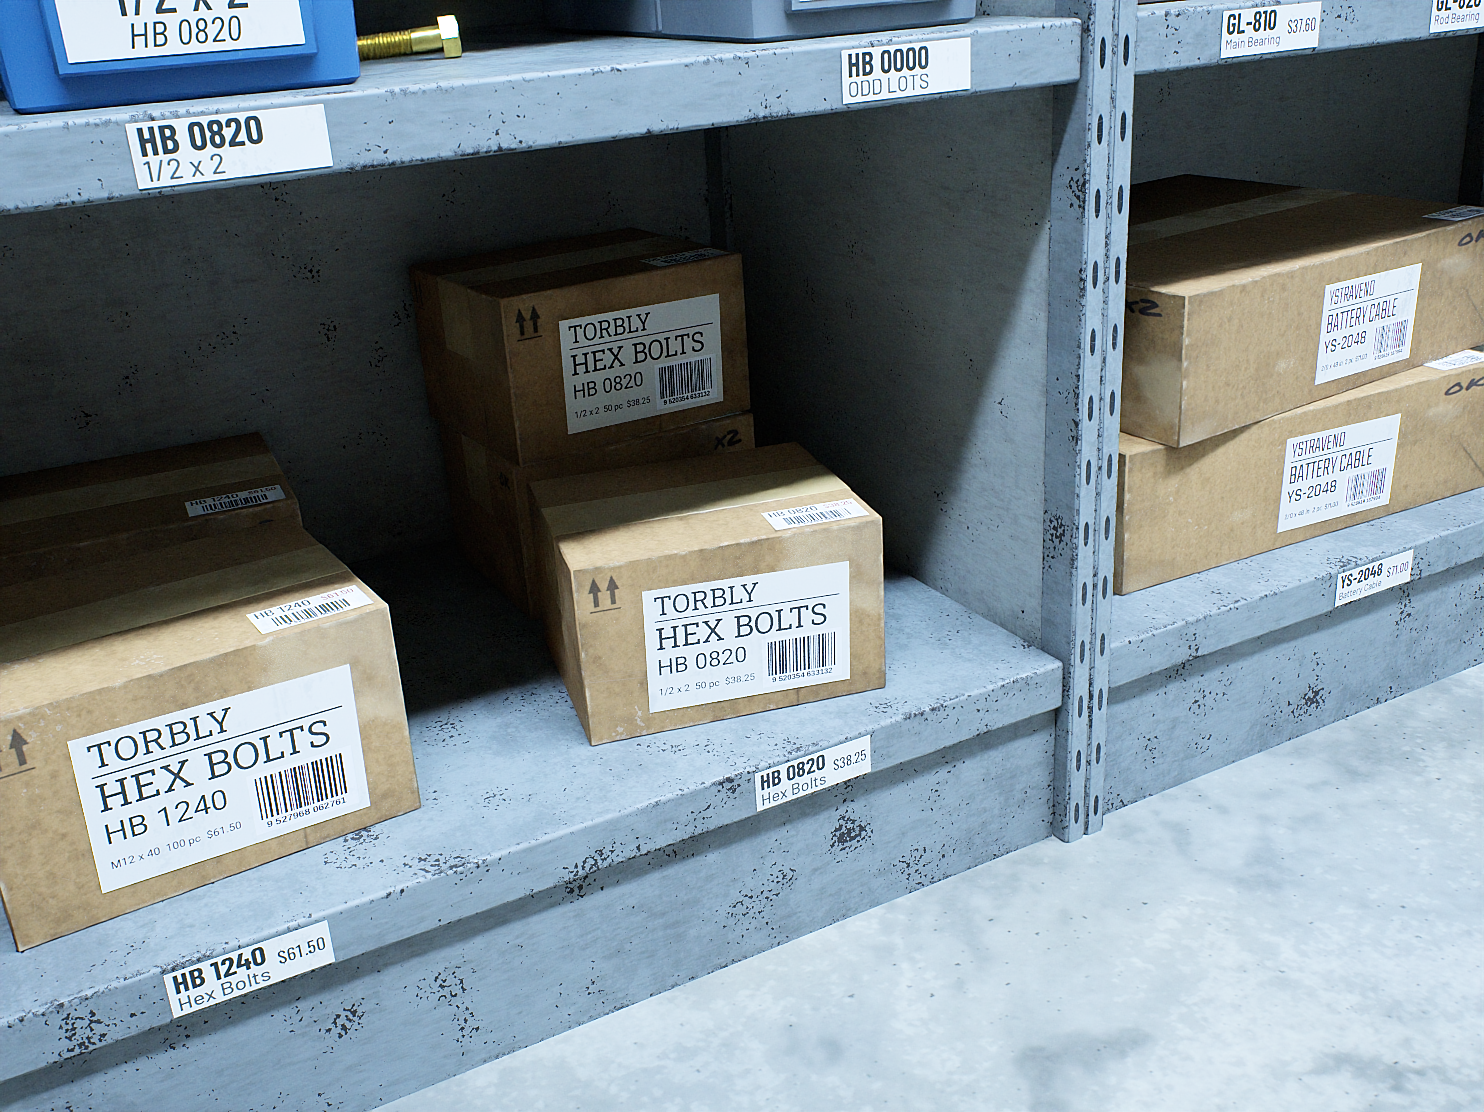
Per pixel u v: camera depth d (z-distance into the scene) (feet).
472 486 3.423
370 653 2.444
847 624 2.819
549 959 2.597
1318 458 3.378
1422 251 3.421
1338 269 3.253
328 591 2.496
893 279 3.224
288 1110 2.432
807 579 2.759
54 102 1.885
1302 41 2.749
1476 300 3.616
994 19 2.580
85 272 3.189
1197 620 3.119
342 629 2.403
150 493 3.011
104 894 2.314
